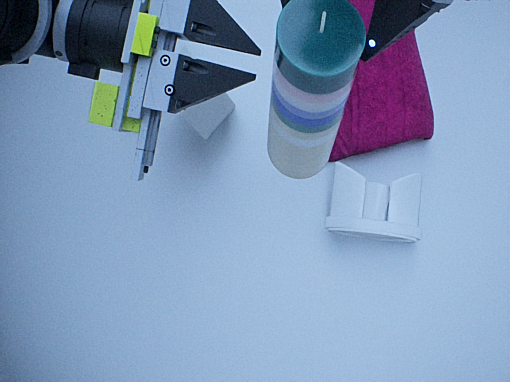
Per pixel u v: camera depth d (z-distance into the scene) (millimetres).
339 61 413
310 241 830
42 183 838
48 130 846
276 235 830
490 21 865
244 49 467
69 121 848
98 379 807
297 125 484
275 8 866
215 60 858
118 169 840
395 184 797
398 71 823
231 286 823
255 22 864
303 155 538
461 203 836
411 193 802
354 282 824
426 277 825
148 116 454
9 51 371
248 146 844
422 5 385
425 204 835
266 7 866
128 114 441
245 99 851
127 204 834
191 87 453
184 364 810
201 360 811
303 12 419
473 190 838
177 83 447
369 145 809
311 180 839
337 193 803
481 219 833
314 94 433
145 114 453
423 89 822
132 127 451
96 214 833
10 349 810
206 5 448
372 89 823
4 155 842
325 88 426
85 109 850
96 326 815
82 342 813
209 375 809
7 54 367
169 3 438
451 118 849
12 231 830
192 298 821
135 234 830
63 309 818
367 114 820
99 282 822
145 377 808
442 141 845
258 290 822
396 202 793
